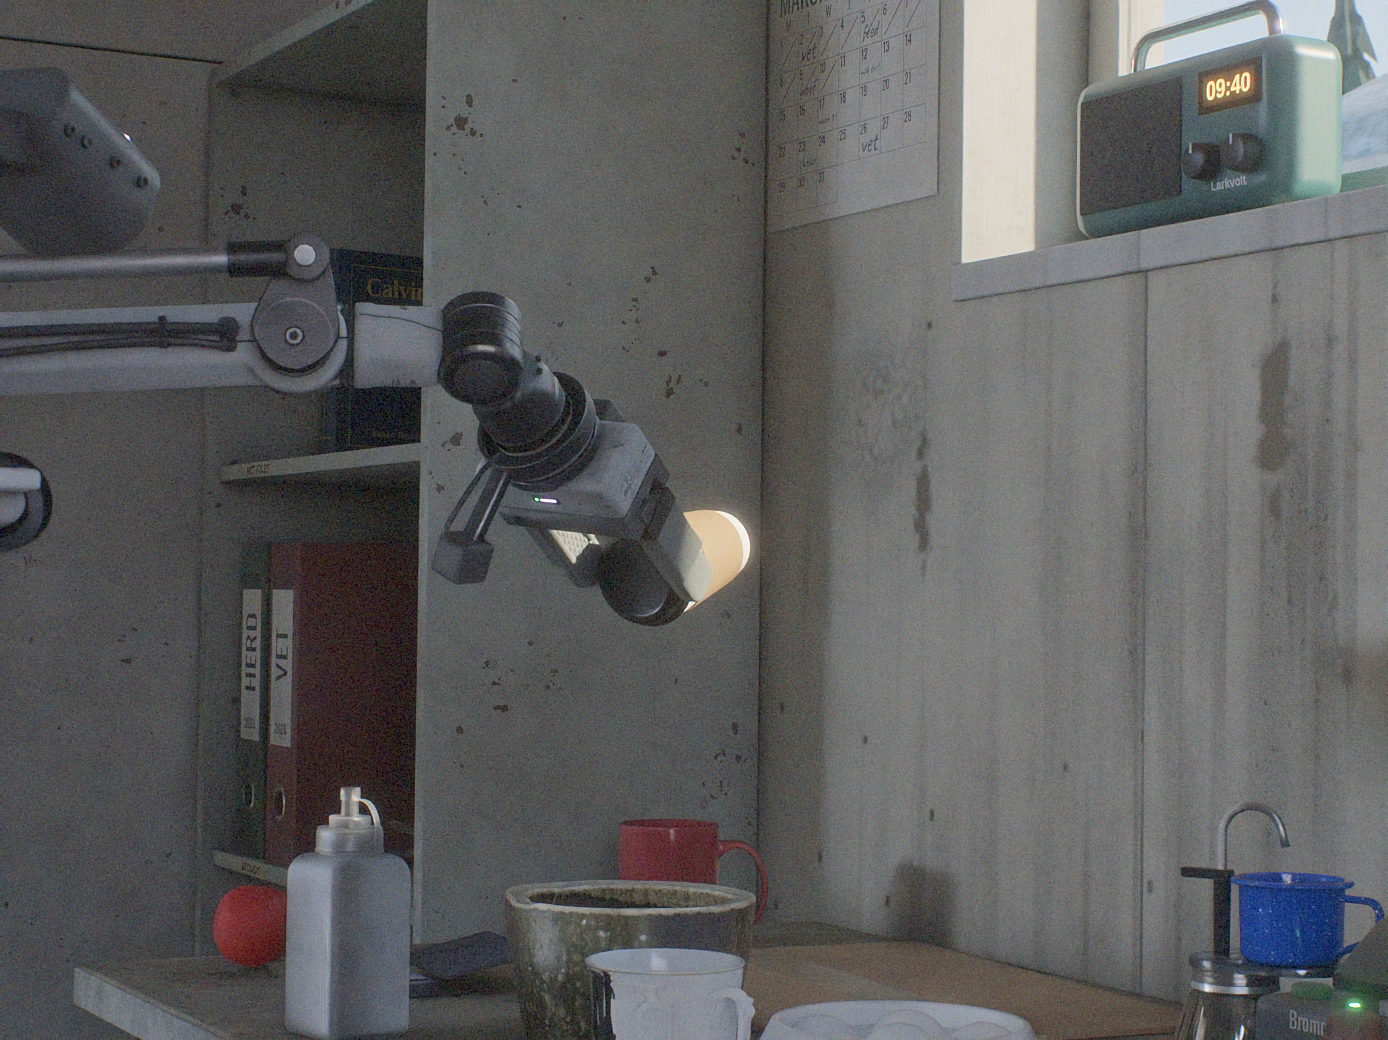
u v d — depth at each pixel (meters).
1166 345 1.832
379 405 2.562
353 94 2.737
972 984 1.834
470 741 2.179
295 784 2.477
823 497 2.234
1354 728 1.657
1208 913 1.777
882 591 2.148
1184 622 1.807
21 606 2.656
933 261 2.094
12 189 1.012
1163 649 1.826
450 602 2.172
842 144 2.217
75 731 2.681
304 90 2.719
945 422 2.073
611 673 2.245
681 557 1.508
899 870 2.115
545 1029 1.585
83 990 1.887
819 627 2.234
